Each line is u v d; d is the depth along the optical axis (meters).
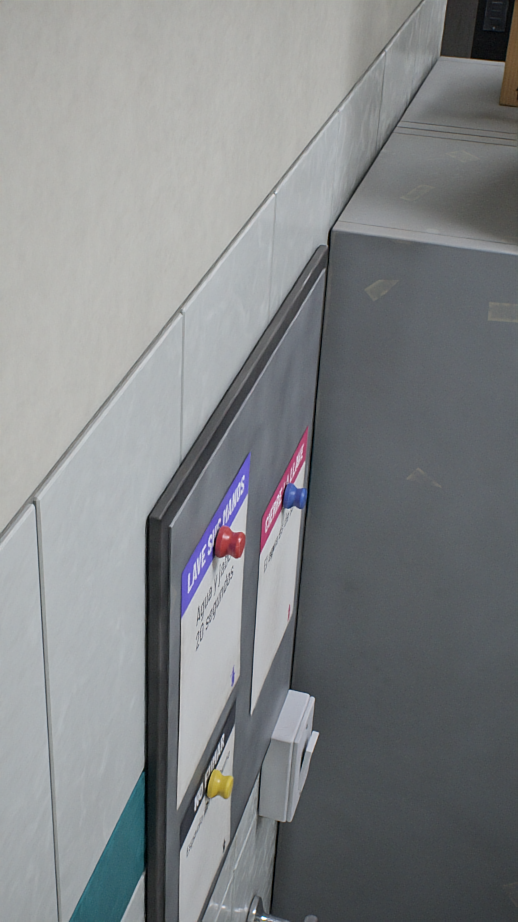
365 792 1.392
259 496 0.944
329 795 1.413
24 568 0.537
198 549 0.788
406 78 1.325
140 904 0.870
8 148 0.454
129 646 0.719
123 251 0.592
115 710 0.717
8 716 0.553
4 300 0.475
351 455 1.171
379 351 1.106
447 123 1.308
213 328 0.764
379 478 1.174
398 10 1.215
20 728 0.571
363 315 1.093
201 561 0.801
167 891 0.898
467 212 1.095
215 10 0.658
